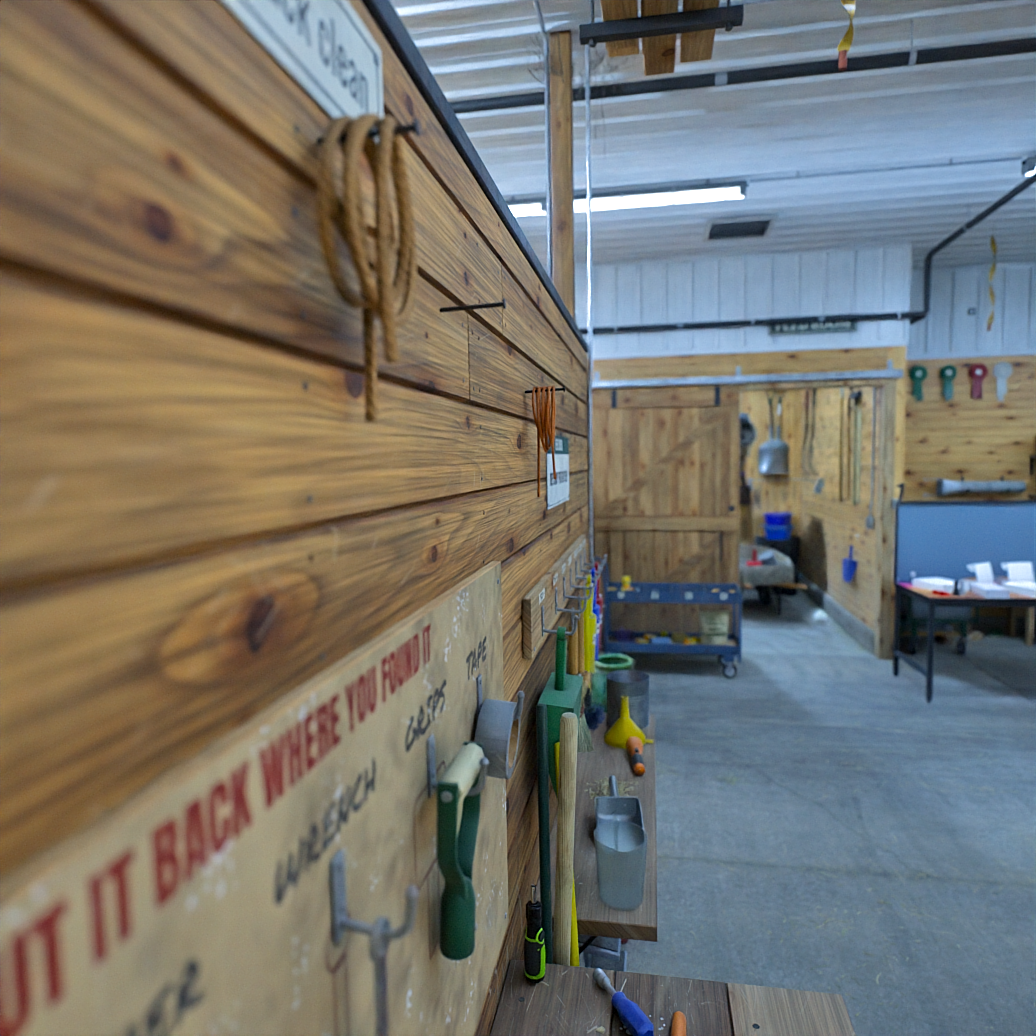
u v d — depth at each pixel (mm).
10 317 316
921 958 2676
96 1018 339
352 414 676
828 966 2644
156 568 412
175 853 396
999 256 6813
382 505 751
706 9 2139
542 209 4951
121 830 356
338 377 647
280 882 507
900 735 4785
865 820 3688
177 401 427
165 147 417
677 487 6690
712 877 3215
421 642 818
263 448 521
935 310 7177
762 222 5689
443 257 973
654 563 6788
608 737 2538
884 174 4722
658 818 3749
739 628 5990
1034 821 3646
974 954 2692
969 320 7130
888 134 4155
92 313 362
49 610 336
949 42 3199
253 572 508
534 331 1728
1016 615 7288
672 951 2740
